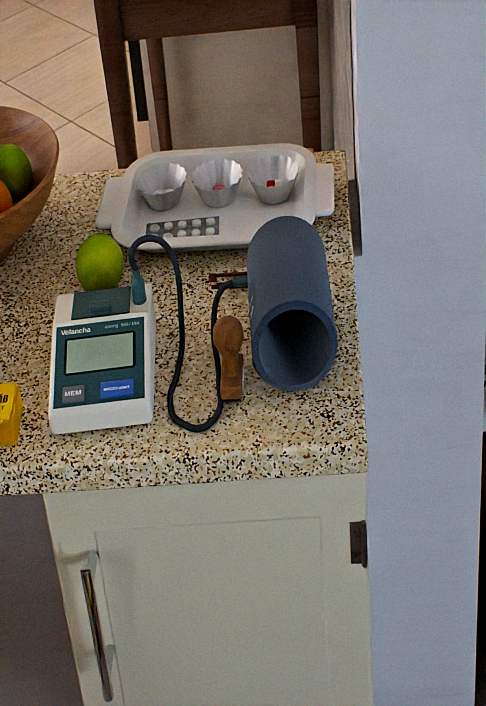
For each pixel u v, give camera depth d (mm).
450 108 1277
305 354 1175
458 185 1320
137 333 1170
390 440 1493
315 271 1151
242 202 1409
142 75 3545
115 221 1367
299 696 1276
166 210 1414
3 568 1619
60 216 1437
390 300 1395
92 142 3812
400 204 1334
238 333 1124
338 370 1171
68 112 3982
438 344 1422
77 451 1124
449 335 1415
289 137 3601
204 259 1338
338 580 1194
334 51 2676
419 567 1594
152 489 1145
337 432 1105
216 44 3467
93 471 1115
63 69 4230
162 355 1218
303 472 1107
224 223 1380
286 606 1213
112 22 2634
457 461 1506
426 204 1333
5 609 1656
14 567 1617
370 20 1233
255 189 1393
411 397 1460
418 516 1551
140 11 2637
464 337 1416
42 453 1127
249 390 1163
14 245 1400
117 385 1135
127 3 2629
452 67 1255
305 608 1213
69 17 4561
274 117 3571
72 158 3749
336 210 1383
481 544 2096
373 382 1452
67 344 1169
